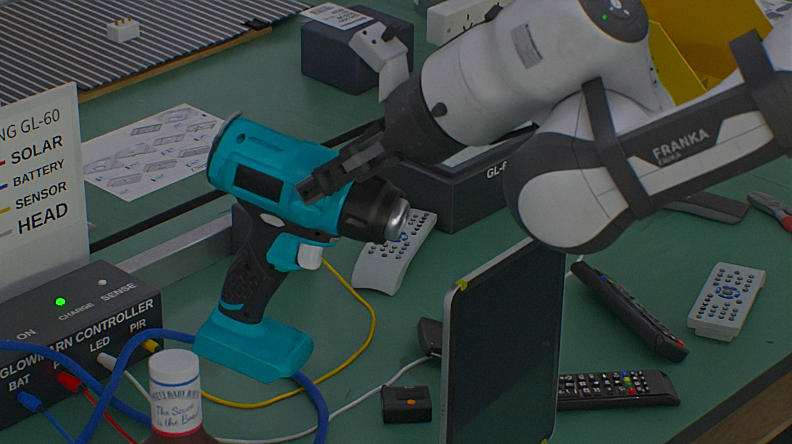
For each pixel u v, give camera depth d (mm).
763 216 2193
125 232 2150
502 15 1405
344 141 2394
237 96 2484
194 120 2413
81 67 2513
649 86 1392
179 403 1451
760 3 2815
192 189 2237
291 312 1982
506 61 1392
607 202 1327
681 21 2557
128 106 2451
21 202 1859
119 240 2148
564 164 1328
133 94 2485
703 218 2187
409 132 1481
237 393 1840
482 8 2426
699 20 2534
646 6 2590
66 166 1888
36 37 2606
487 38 1413
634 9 1377
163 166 2291
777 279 2059
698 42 2549
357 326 1958
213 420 1797
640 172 1308
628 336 1946
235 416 1804
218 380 1861
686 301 2013
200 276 2048
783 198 2236
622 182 1310
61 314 1828
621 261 2091
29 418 1797
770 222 2180
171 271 2025
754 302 2013
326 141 2365
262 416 1805
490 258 2093
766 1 2823
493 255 2100
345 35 2486
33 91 2439
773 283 2051
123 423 1791
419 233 2091
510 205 1370
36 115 1834
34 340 1784
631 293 2027
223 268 2065
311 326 1956
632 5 1379
